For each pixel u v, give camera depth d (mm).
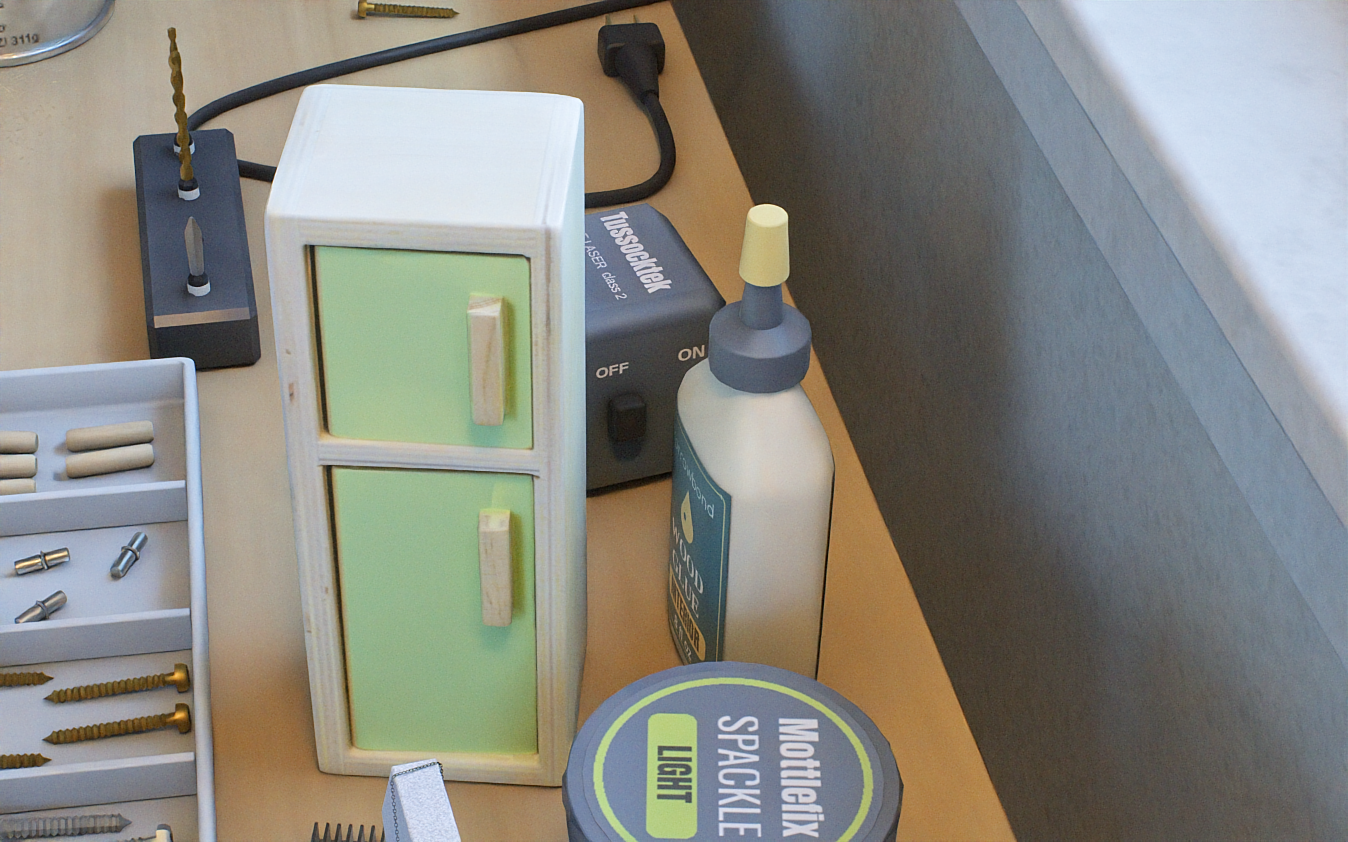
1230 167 623
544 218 657
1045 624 905
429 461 707
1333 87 654
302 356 686
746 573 767
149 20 1147
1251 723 729
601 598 854
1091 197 772
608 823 690
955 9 933
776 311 742
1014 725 954
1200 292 614
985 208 923
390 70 1118
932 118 976
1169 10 683
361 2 1145
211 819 745
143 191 993
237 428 921
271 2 1162
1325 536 633
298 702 813
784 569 768
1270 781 719
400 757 782
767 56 1238
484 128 691
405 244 661
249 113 1088
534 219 657
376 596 742
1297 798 702
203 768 760
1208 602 751
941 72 959
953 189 959
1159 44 669
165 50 1127
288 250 665
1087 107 678
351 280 672
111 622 812
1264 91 651
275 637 836
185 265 954
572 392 719
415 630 750
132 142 1068
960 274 962
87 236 1013
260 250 1008
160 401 924
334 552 734
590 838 686
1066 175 792
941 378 1001
